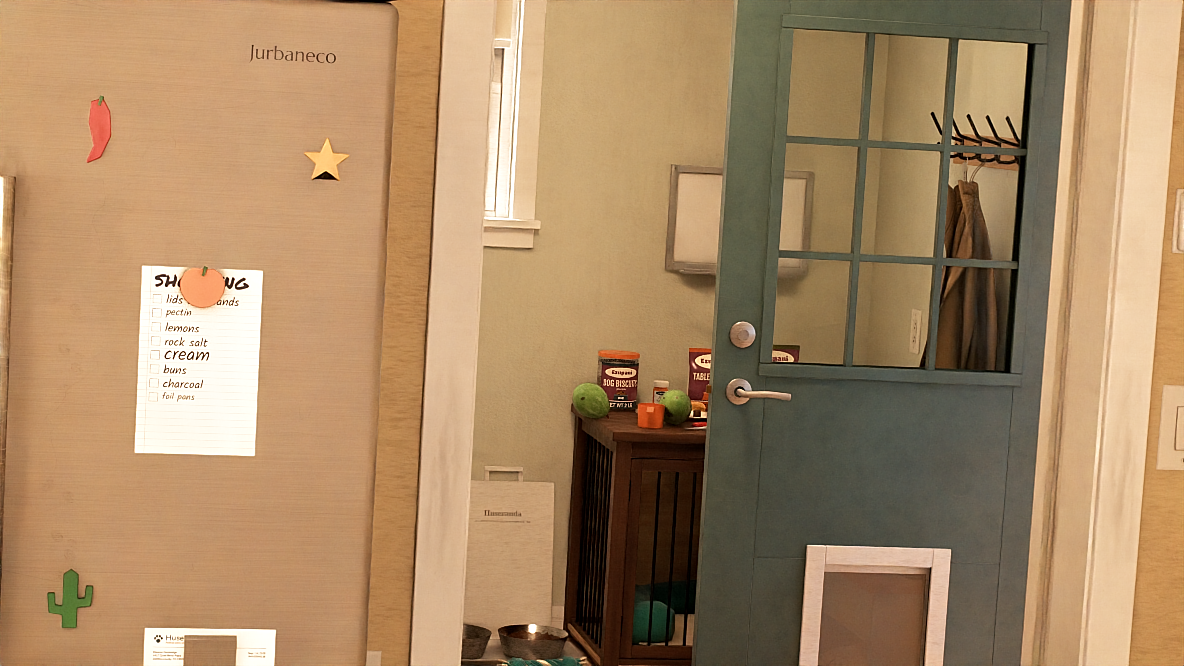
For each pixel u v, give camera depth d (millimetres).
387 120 2697
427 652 3570
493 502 7646
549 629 7508
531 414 7669
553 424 7686
